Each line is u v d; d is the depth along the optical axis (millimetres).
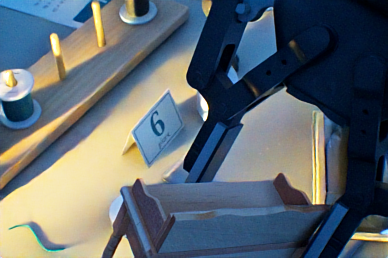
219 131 375
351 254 716
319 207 360
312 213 357
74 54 907
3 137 822
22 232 759
